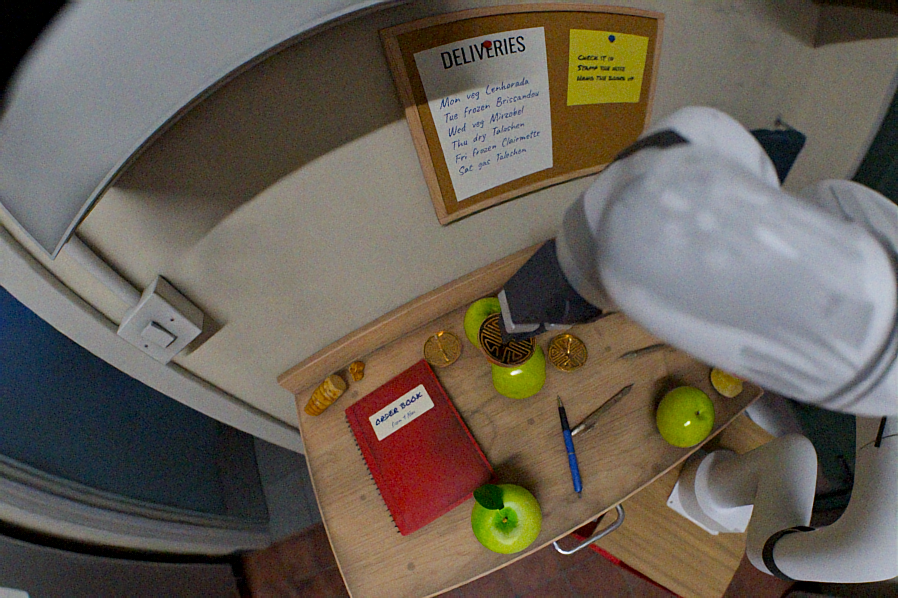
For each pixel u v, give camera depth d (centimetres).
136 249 18.7
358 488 42.4
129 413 72.4
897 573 6.4
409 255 41.5
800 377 7.9
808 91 28.1
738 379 35.8
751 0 13.5
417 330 51.7
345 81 19.2
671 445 39.2
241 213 24.5
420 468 41.4
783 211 5.6
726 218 6.5
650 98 29.9
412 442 43.0
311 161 24.5
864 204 5.6
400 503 39.8
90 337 18.9
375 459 42.6
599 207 13.4
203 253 24.9
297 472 142.2
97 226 13.3
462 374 47.4
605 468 39.5
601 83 26.9
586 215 14.3
